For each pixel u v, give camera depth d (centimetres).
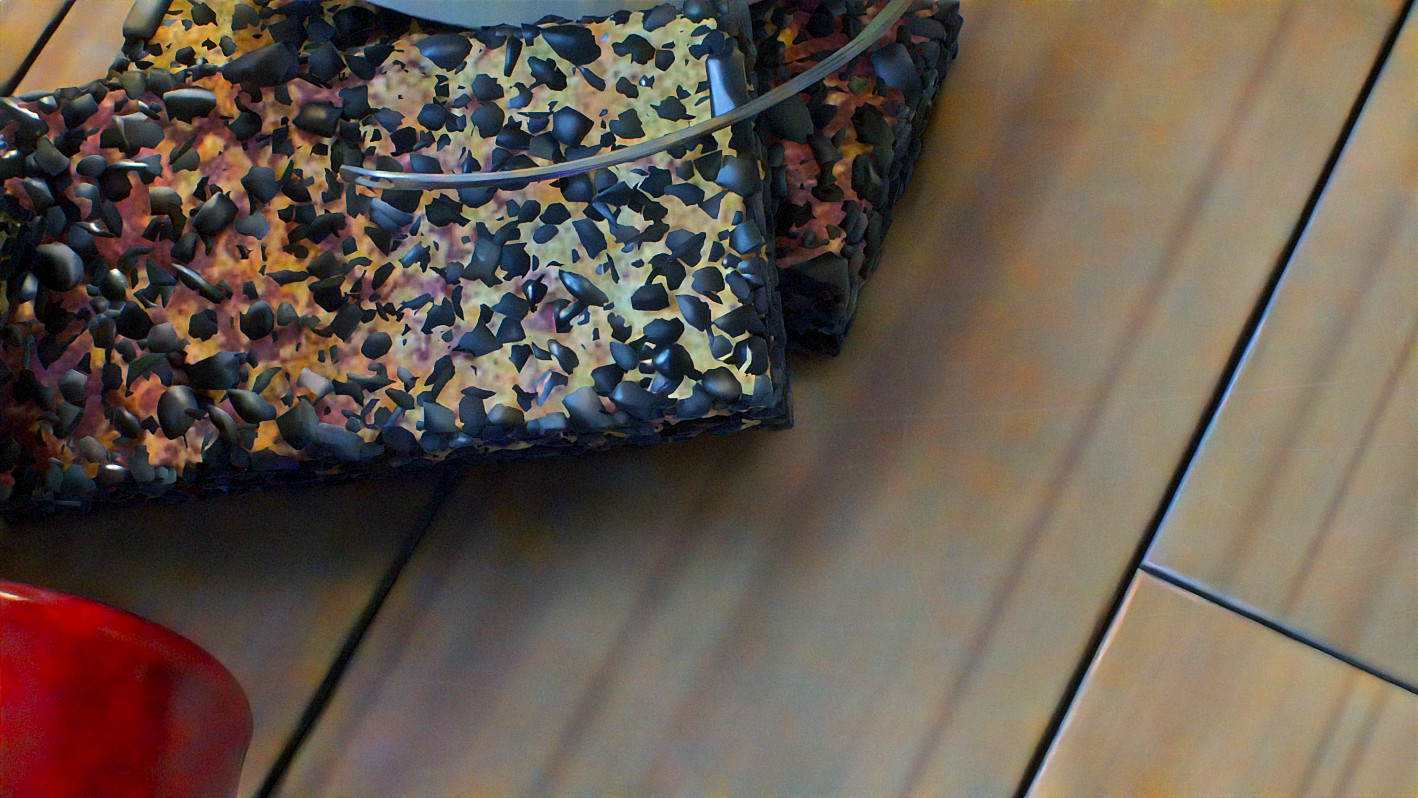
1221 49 43.0
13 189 39.5
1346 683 39.1
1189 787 38.6
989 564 40.0
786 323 40.7
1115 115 42.6
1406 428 40.6
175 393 38.8
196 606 40.0
